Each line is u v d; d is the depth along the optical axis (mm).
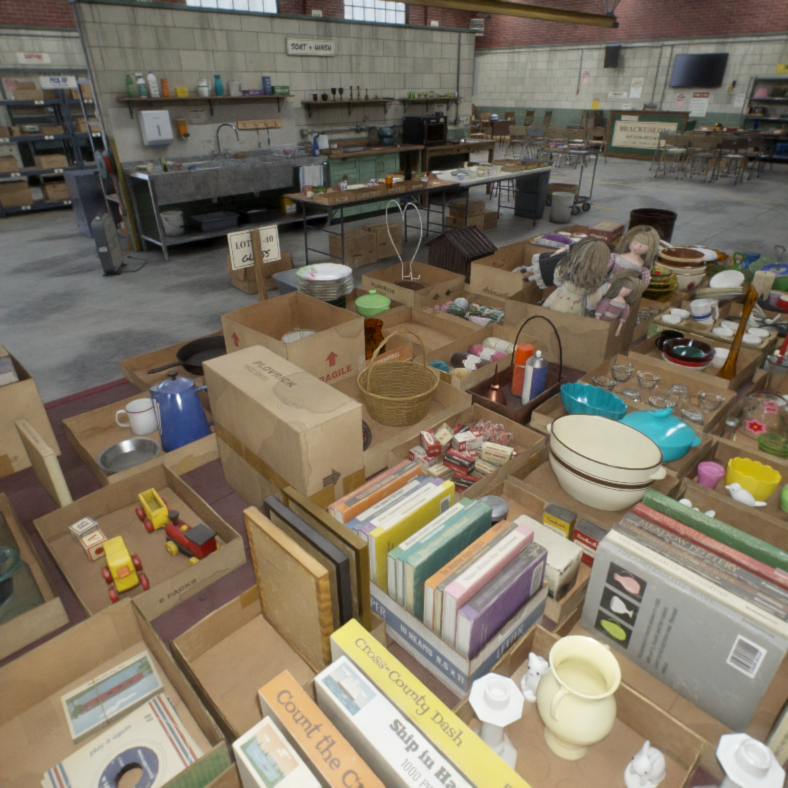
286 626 1005
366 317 2290
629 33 14529
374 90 7953
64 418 1736
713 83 13523
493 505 1208
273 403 1110
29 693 913
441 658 934
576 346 1973
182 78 6141
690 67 13748
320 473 1091
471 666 884
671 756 849
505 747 843
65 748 865
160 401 1482
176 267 5896
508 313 2092
